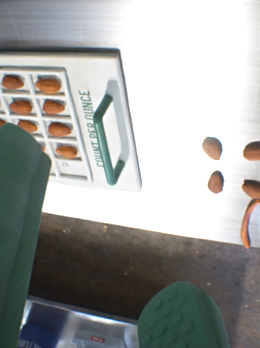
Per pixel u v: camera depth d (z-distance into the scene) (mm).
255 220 463
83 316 2274
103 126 392
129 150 439
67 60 392
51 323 2439
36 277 2571
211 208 470
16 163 80
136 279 2290
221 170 433
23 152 84
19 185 75
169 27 354
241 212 461
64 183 497
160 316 109
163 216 498
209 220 482
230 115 391
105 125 427
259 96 371
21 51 409
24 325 2542
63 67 398
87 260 2304
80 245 2236
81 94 411
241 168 425
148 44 369
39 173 85
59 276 2488
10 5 380
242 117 389
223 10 332
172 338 100
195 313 102
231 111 388
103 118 422
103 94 405
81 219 2099
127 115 416
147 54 375
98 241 2171
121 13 358
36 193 79
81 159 463
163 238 2020
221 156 422
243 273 2024
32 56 400
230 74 365
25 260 63
